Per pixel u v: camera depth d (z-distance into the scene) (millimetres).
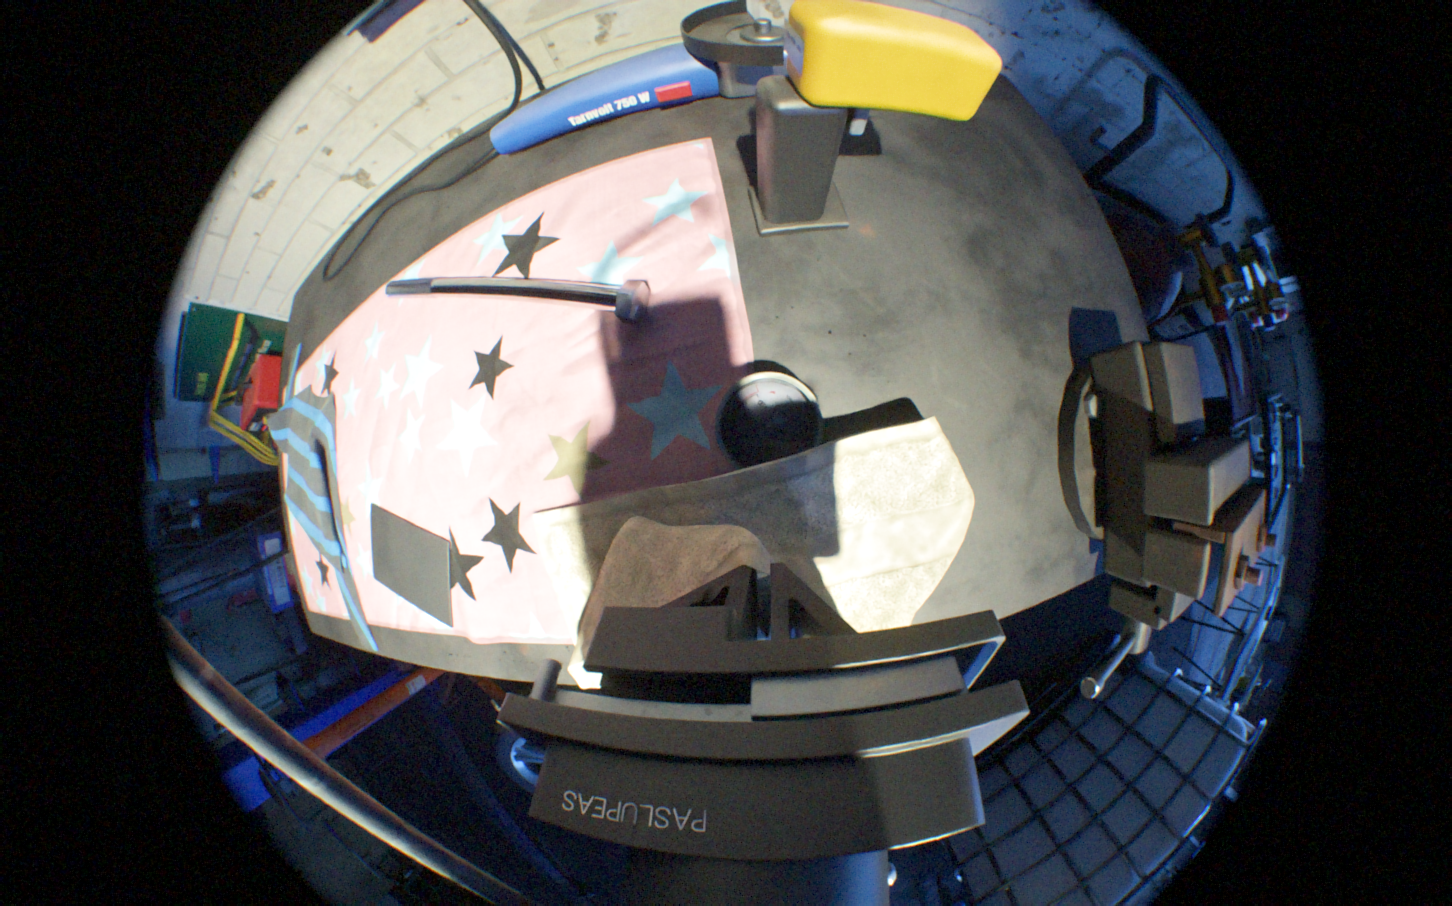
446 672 1090
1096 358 169
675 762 52
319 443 235
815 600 104
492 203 221
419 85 117
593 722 56
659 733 54
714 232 212
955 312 206
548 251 219
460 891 1335
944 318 207
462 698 1268
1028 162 187
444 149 214
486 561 235
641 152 212
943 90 77
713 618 74
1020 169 189
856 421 215
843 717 52
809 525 196
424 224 227
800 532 197
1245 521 51
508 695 60
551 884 1356
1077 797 522
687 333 217
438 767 1351
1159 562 113
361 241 231
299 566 270
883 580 194
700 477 221
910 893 1212
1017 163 188
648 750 51
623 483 225
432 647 248
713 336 216
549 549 221
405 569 240
